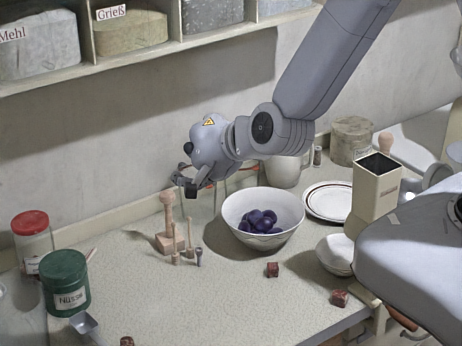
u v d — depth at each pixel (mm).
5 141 1484
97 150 1625
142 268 1591
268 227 1610
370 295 1462
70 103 1536
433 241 923
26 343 1396
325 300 1485
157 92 1655
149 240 1683
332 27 853
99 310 1474
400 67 2127
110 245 1669
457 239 924
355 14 827
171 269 1586
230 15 1468
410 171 1930
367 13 827
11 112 1465
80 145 1593
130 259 1621
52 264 1446
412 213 981
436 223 957
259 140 942
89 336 1377
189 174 1816
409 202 1011
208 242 1670
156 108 1672
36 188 1573
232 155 1016
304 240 1669
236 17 1479
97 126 1599
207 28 1448
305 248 1642
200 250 1567
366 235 944
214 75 1732
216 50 1704
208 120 1048
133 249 1653
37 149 1535
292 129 927
